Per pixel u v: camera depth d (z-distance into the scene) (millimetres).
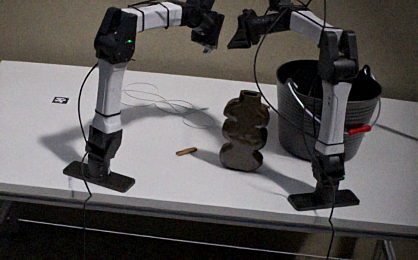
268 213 1820
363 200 1880
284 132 2076
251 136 1921
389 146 2175
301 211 1820
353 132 1947
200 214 1861
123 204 1866
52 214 3103
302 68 2180
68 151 2048
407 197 1903
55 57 2720
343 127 1766
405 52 2475
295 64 2163
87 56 2697
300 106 1962
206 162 2026
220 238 3026
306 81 2199
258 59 2592
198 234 3033
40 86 2451
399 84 2542
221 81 2562
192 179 1939
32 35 2687
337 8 2440
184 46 2614
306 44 2530
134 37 1732
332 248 2962
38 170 1946
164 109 2326
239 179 1950
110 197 1860
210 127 2225
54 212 3096
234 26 2542
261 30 1972
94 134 1863
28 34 2688
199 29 1943
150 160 2022
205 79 2571
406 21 2415
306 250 2988
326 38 1675
